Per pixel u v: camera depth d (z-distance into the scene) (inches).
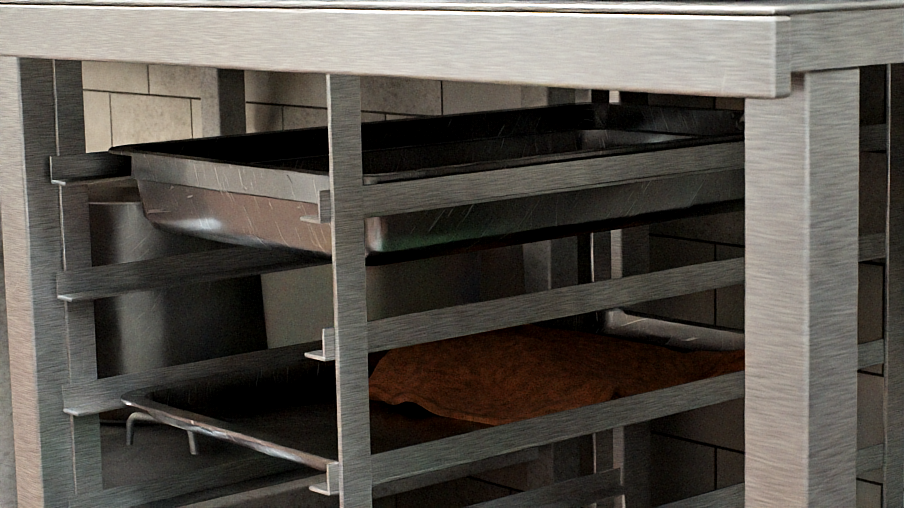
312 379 66.04
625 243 76.52
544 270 79.79
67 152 60.46
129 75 106.92
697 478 78.65
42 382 60.92
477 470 79.26
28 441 61.48
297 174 53.00
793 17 36.33
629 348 65.14
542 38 40.43
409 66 43.71
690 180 60.07
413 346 64.56
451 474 78.40
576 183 55.73
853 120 37.91
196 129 102.62
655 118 71.02
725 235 76.09
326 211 50.25
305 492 73.86
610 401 57.46
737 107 74.91
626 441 77.65
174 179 58.53
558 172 55.24
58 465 61.57
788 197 37.60
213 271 64.20
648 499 78.78
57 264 60.85
